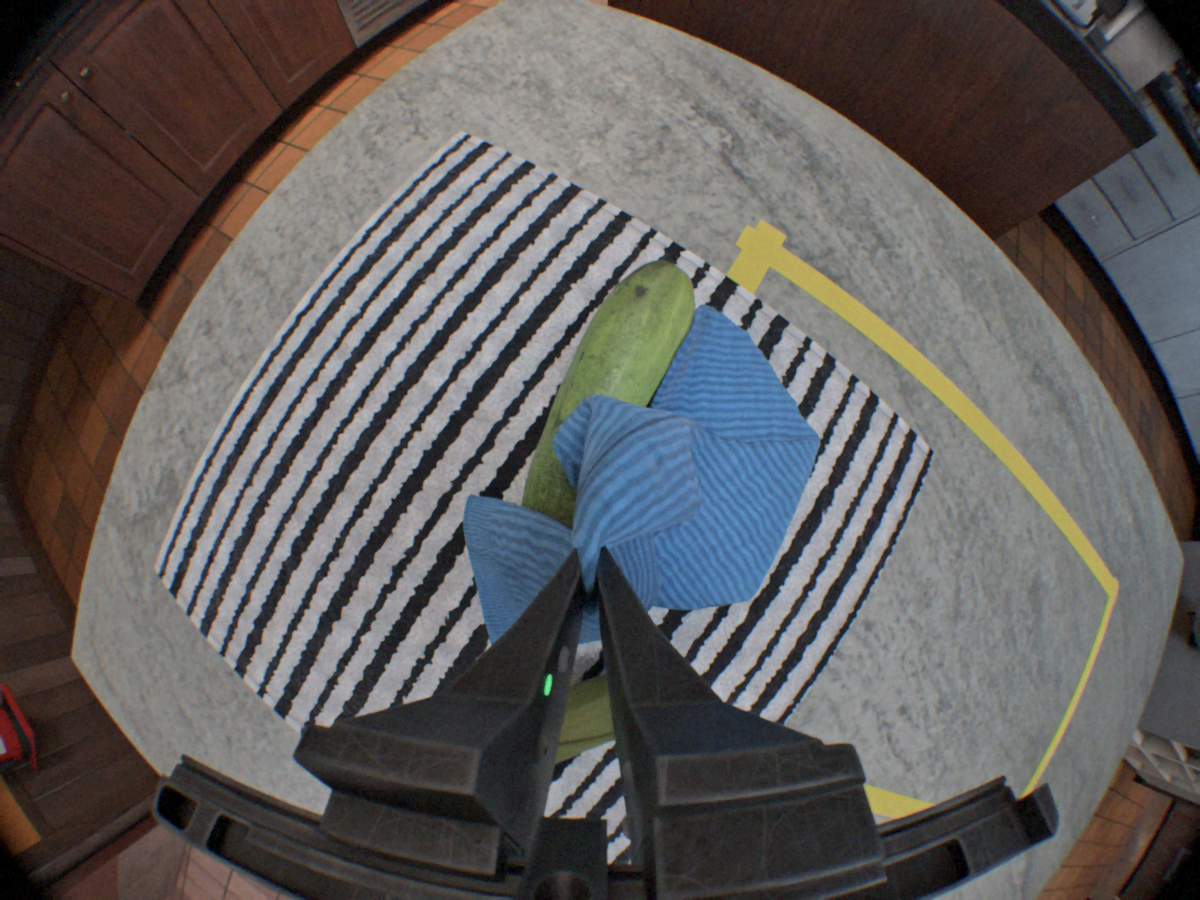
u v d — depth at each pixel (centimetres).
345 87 103.2
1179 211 50.6
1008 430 24.5
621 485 11.6
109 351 88.9
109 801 42.1
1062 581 23.7
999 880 20.3
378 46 104.7
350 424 21.4
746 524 20.8
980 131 31.1
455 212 23.0
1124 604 24.3
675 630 21.4
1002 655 22.7
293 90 87.0
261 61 69.0
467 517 20.1
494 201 23.2
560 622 8.3
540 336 22.5
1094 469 25.2
